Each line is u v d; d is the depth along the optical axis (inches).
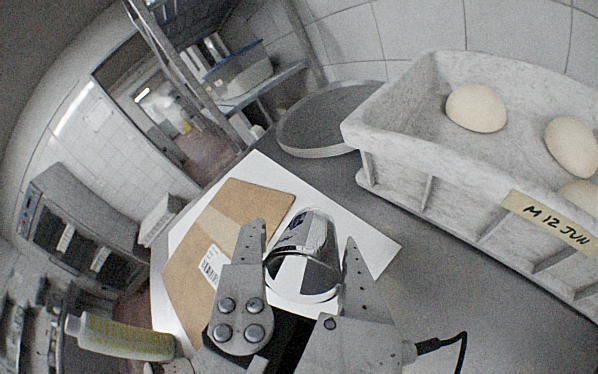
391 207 7.51
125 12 28.32
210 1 14.42
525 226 2.61
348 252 3.61
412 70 7.96
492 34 5.39
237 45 31.71
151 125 116.95
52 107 22.49
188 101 129.68
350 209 8.40
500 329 2.42
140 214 64.90
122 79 85.20
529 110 5.36
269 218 9.90
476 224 4.39
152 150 60.30
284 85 32.17
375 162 6.94
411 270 5.46
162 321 7.82
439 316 3.95
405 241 6.27
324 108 15.17
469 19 5.95
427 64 9.10
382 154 5.64
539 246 2.26
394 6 9.26
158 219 56.92
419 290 4.87
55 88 20.84
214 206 13.20
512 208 2.57
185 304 7.93
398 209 7.29
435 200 5.52
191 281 8.94
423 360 3.22
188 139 218.41
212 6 16.70
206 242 10.75
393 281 5.52
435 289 4.61
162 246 13.50
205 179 98.89
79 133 35.55
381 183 7.73
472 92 6.63
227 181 14.87
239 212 11.38
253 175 13.91
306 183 10.75
